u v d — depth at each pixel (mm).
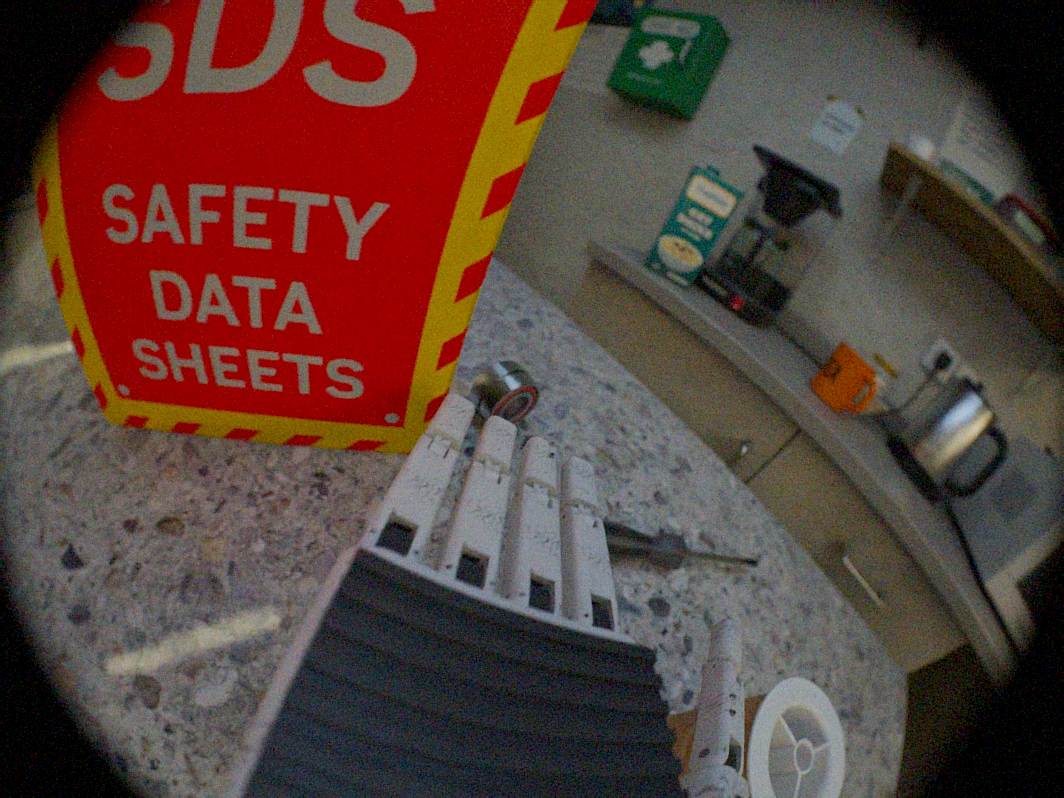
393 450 237
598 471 305
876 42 322
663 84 705
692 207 473
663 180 915
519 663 55
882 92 384
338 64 83
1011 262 239
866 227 553
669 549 233
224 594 128
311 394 186
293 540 168
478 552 87
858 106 449
